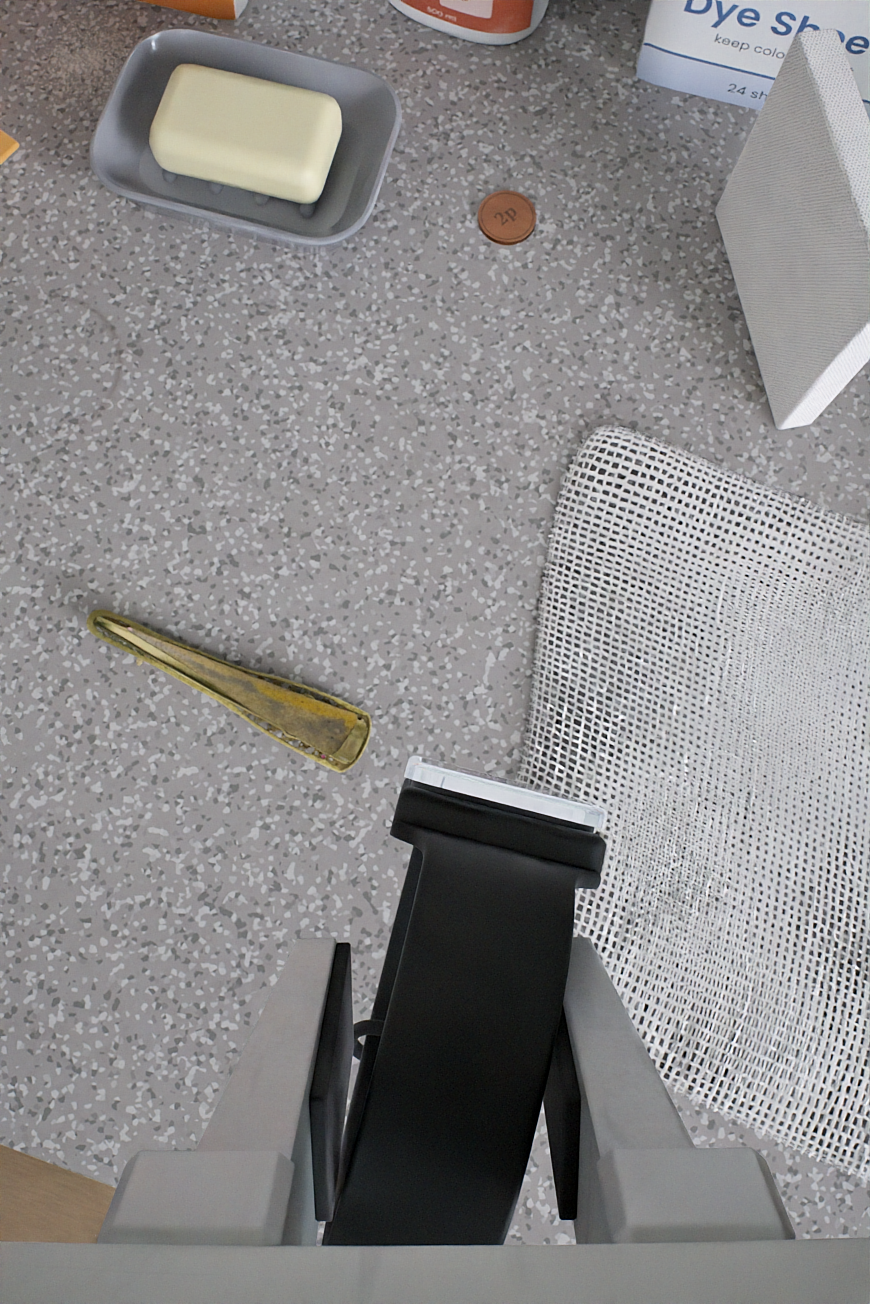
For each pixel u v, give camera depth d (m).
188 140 0.427
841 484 0.437
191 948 0.391
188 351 0.443
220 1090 0.380
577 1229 0.118
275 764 0.406
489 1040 0.121
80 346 0.442
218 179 0.440
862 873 0.402
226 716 0.410
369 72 0.446
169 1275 0.076
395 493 0.431
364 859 0.399
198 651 0.408
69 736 0.407
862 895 0.397
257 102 0.431
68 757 0.405
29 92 0.468
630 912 0.397
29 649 0.414
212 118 0.429
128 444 0.433
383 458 0.434
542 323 0.449
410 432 0.437
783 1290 0.073
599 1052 0.118
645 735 0.412
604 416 0.441
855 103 0.354
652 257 0.457
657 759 0.410
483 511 0.430
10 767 0.404
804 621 0.420
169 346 0.443
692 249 0.459
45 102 0.467
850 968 0.395
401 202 0.460
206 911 0.394
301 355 0.444
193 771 0.405
